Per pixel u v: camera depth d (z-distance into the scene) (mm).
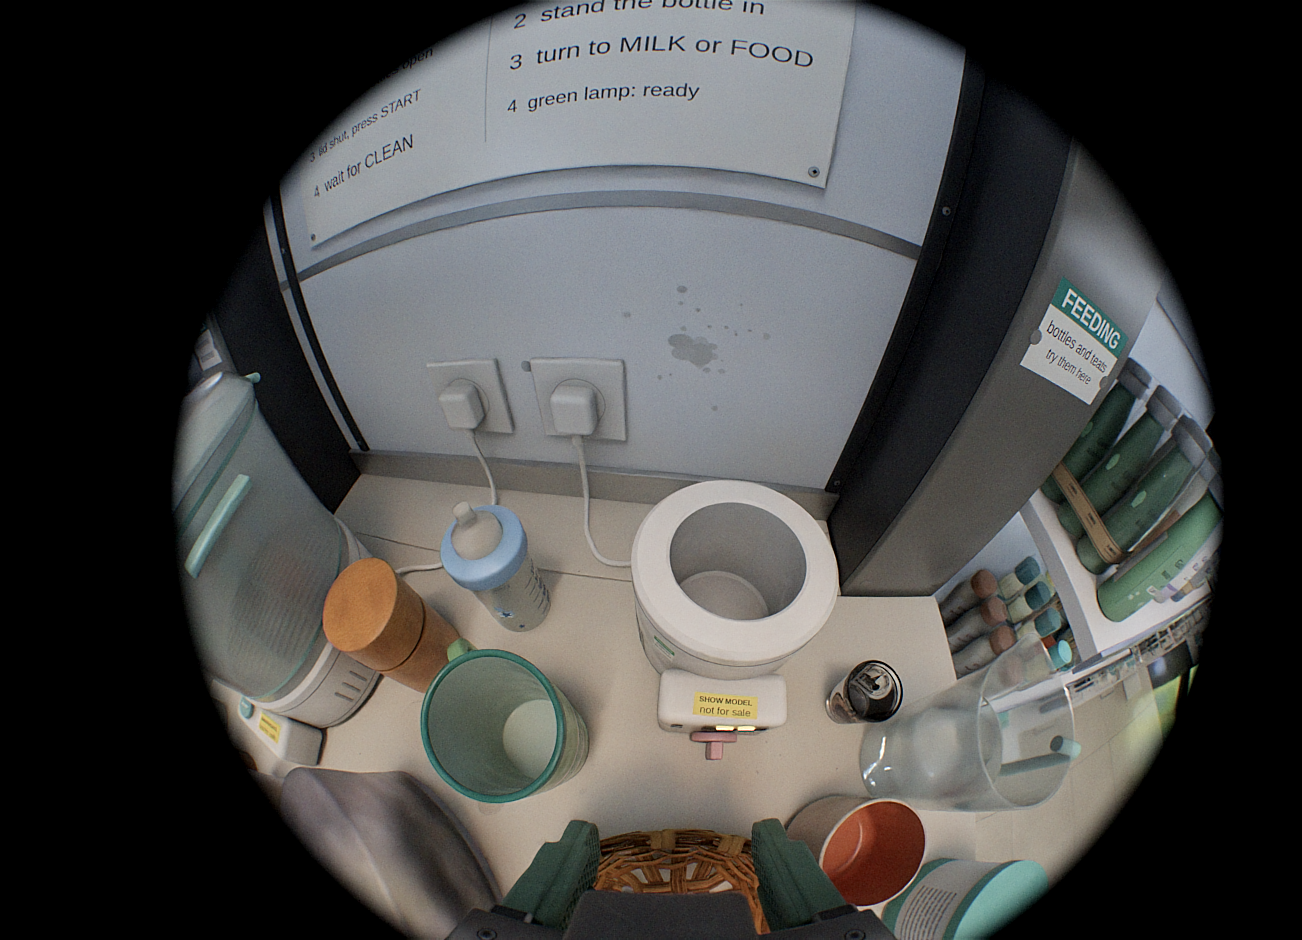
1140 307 85
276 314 175
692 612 187
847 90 110
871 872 145
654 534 219
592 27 77
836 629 318
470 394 276
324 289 189
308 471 280
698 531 259
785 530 240
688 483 373
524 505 382
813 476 369
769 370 281
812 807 192
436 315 237
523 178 163
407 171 131
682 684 205
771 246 205
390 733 194
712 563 304
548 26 70
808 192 172
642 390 302
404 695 221
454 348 264
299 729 134
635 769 223
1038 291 111
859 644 308
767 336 259
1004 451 195
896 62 83
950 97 91
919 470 237
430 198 159
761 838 95
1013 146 83
